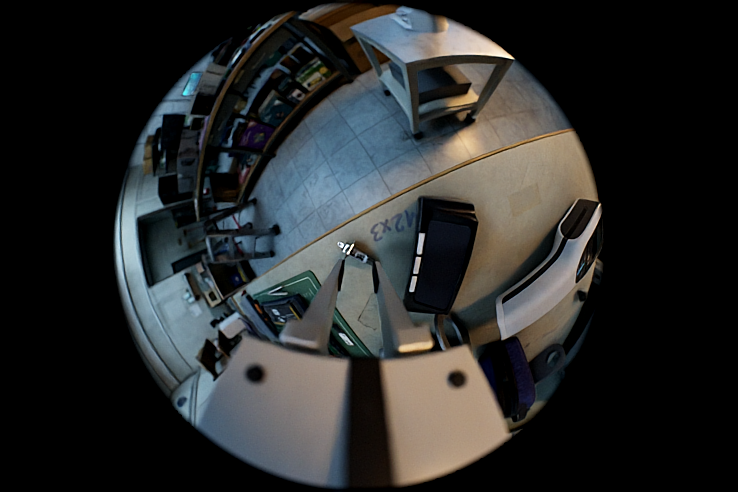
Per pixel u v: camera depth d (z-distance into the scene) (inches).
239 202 53.64
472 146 19.84
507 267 3.83
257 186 52.04
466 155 21.46
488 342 5.03
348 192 36.49
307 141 35.32
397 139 26.64
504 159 2.66
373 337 8.47
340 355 10.81
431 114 15.91
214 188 37.35
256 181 51.40
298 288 9.67
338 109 28.00
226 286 71.24
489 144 17.40
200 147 14.75
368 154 30.73
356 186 35.04
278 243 56.99
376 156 30.21
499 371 2.67
